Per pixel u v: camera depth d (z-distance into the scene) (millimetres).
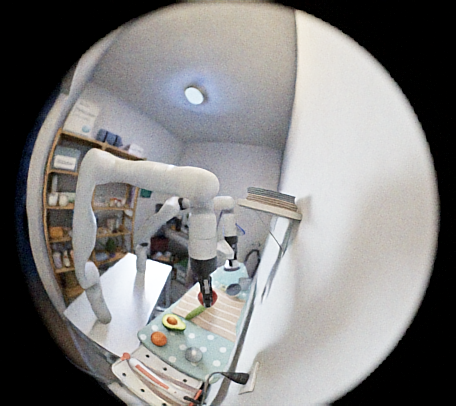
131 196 1476
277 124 1162
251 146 1897
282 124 1128
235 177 1987
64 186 480
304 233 261
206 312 507
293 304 175
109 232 1023
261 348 182
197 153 2217
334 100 104
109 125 795
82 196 159
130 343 217
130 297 487
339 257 103
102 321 214
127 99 780
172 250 2404
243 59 414
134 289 566
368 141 55
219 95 897
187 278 1731
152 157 1698
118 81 414
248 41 232
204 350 280
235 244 685
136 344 230
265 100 839
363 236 69
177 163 2318
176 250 2368
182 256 2322
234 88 769
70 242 614
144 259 781
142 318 395
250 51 324
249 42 240
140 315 406
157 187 242
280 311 218
